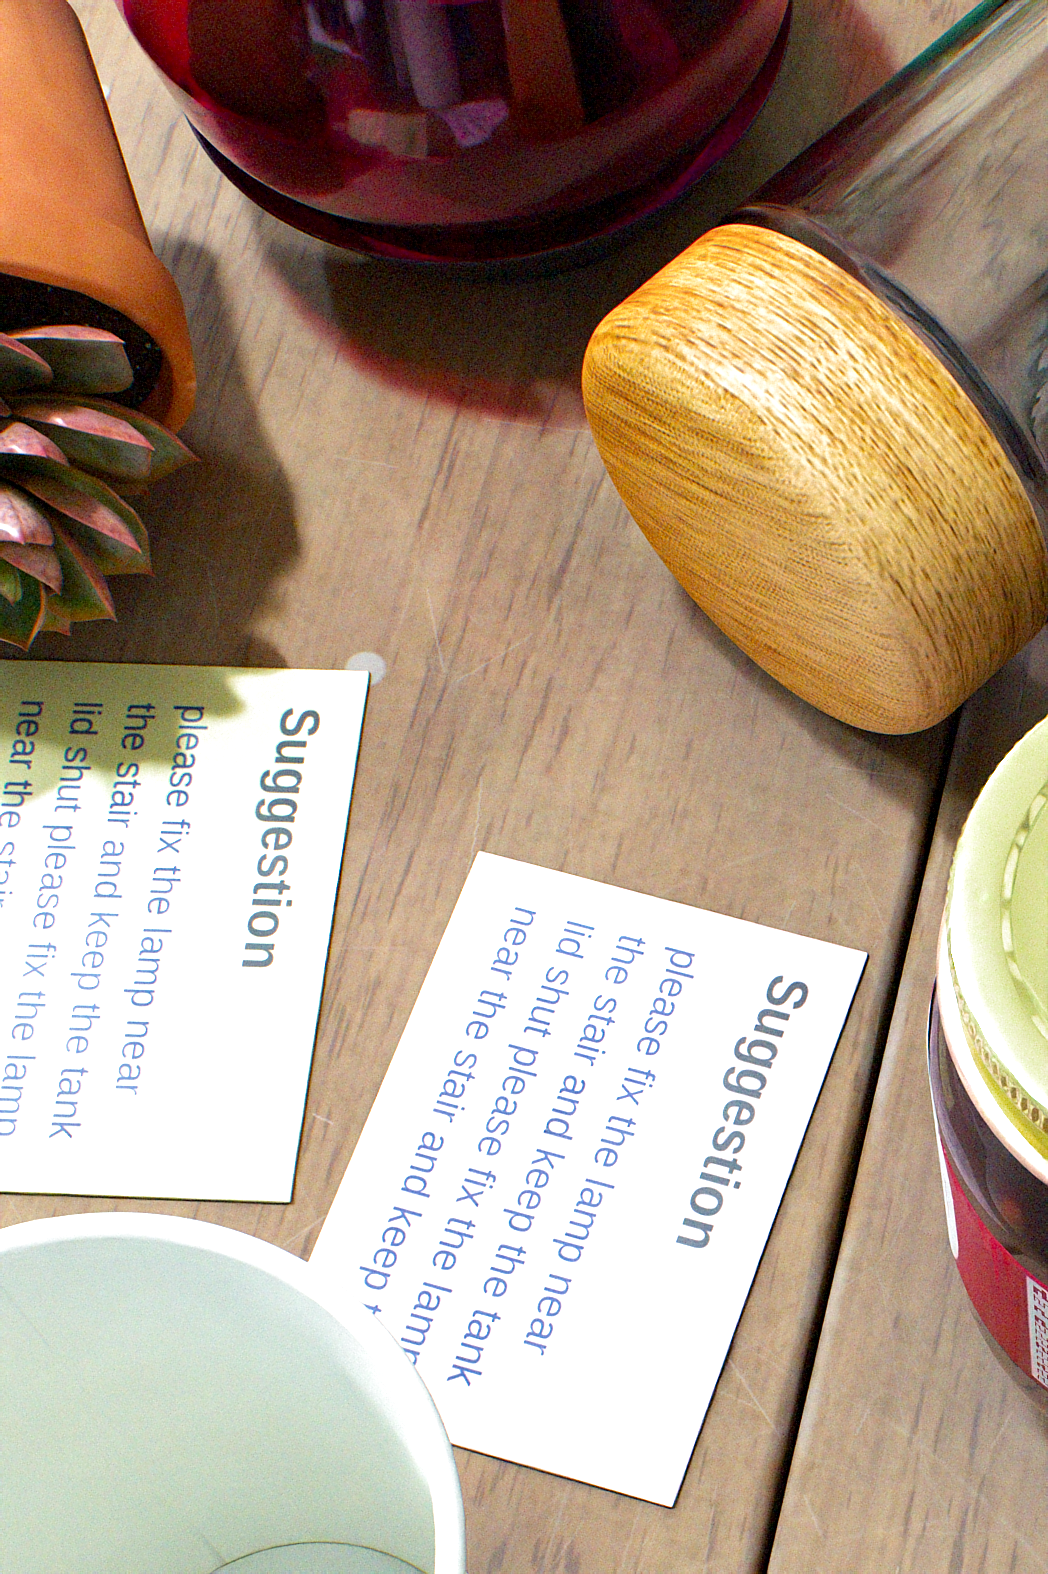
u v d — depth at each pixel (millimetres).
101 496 489
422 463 521
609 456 474
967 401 434
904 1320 460
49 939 486
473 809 495
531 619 509
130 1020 480
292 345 531
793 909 487
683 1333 458
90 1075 476
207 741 499
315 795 495
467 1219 466
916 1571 445
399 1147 471
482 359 529
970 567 442
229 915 487
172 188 545
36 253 452
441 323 532
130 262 468
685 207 541
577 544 514
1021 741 351
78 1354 372
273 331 532
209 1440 403
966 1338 459
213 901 488
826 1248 466
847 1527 448
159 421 502
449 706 502
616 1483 450
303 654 507
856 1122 474
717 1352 457
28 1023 480
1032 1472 451
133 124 550
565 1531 448
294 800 495
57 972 483
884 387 430
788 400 426
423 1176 469
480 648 507
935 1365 457
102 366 471
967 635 449
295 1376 378
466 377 528
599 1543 447
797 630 466
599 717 501
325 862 490
